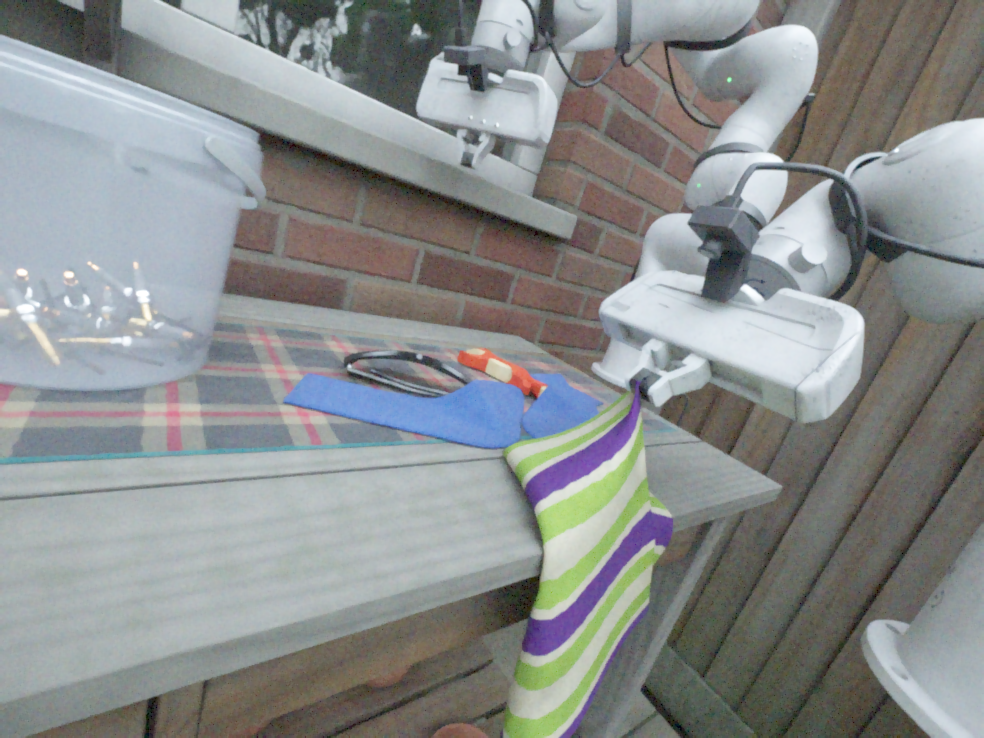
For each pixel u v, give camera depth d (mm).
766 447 1051
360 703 760
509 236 867
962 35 838
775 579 1014
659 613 598
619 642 375
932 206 290
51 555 190
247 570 211
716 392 1153
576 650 314
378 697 777
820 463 968
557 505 303
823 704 930
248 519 242
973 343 797
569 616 300
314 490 280
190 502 241
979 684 236
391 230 732
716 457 580
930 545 822
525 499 344
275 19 1697
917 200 293
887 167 309
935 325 839
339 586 218
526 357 789
